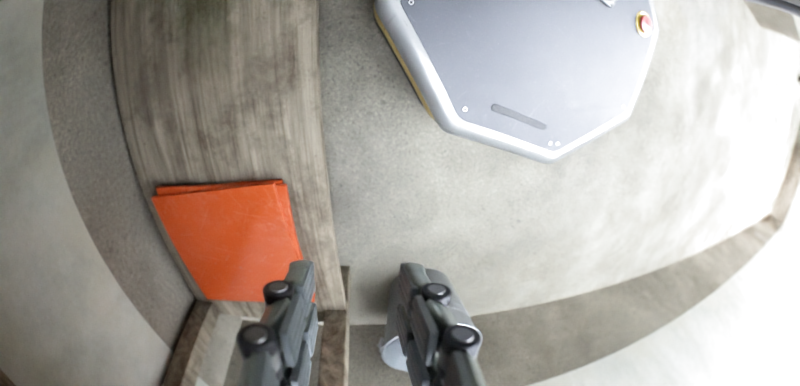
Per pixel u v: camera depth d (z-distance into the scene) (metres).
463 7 0.300
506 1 0.299
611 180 0.796
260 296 0.592
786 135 0.950
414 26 0.308
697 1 0.469
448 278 0.901
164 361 0.429
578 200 0.816
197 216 0.465
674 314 0.893
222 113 0.405
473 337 0.093
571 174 0.761
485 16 0.308
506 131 0.392
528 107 0.376
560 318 1.000
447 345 0.090
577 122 0.396
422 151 0.673
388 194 0.720
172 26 0.308
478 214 0.787
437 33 0.315
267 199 0.468
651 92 0.647
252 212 0.477
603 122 0.400
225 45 0.351
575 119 0.393
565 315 1.011
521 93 0.365
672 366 0.660
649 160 0.779
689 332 0.773
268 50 0.370
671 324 0.848
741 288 0.871
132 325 0.358
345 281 0.768
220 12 0.321
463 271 0.899
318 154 0.468
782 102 0.728
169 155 0.420
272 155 0.457
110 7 0.248
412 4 0.294
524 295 1.026
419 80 0.352
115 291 0.332
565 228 0.869
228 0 0.314
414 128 0.642
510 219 0.813
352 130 0.626
